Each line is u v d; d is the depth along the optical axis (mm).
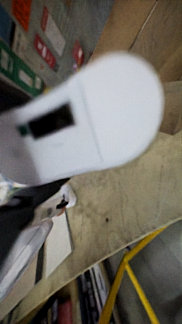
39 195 53
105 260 1010
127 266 712
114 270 927
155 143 215
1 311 295
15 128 53
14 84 1544
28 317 524
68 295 705
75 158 50
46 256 378
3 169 63
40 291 356
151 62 243
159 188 184
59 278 308
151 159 210
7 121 53
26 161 58
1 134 56
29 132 52
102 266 906
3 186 4175
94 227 267
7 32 1286
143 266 788
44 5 1296
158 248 751
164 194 176
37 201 51
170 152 189
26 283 342
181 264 665
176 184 169
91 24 1554
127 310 805
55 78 1708
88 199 318
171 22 212
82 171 55
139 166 225
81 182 378
